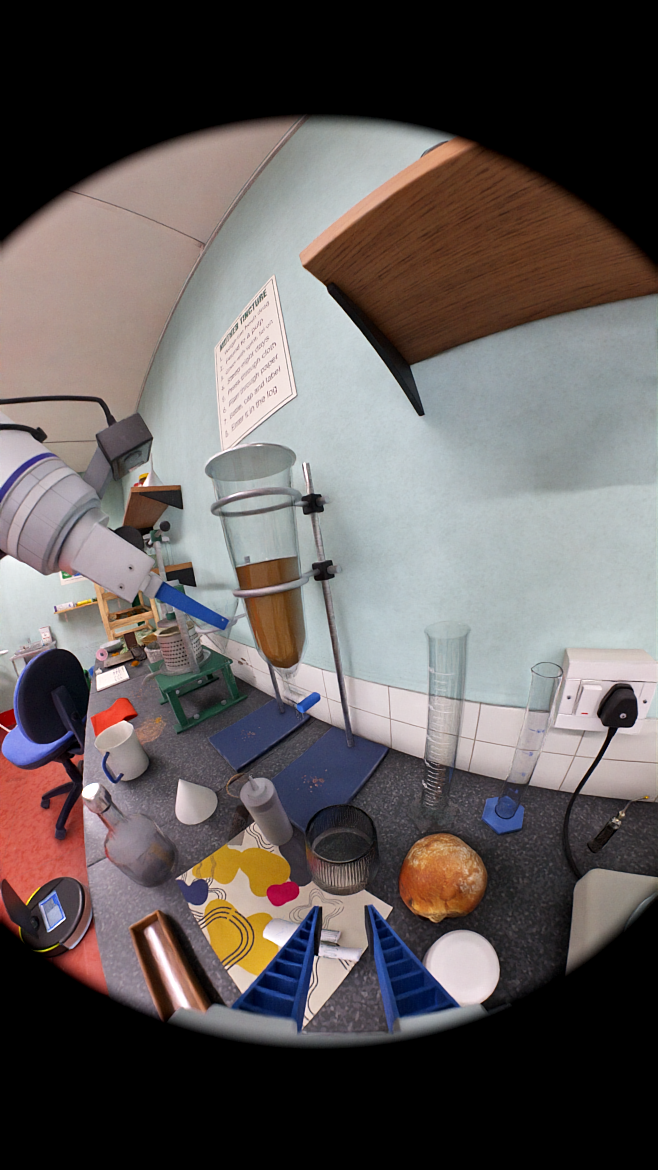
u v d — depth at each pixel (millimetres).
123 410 1446
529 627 222
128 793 297
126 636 1167
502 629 246
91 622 2191
